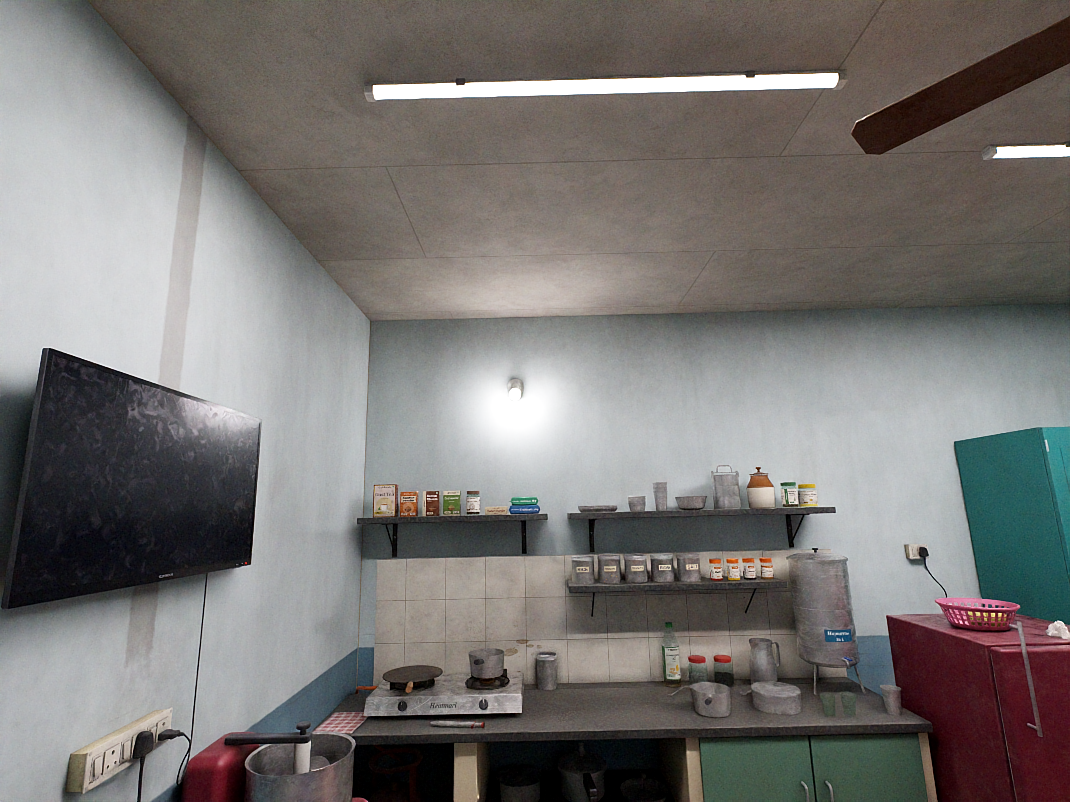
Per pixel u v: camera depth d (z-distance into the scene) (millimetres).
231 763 1344
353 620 2594
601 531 2742
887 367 2897
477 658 2322
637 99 1418
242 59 1266
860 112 1484
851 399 2864
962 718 1936
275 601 1836
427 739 2034
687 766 2042
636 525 2746
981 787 1859
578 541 2733
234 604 1590
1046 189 1872
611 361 2916
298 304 2072
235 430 1496
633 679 2599
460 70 1312
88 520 1001
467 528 2750
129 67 1223
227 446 1455
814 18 1194
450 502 2645
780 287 2654
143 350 1246
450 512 2636
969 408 2850
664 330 2947
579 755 2335
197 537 1318
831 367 2899
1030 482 2376
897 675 2285
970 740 1902
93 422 1017
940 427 2831
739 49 1271
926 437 2822
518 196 1839
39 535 902
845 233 2142
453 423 2856
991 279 2618
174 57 1256
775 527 2739
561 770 2284
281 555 1887
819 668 2601
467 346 2939
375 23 1181
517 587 2685
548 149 1605
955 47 1279
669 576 2525
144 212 1260
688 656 2617
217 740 1433
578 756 2344
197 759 1325
